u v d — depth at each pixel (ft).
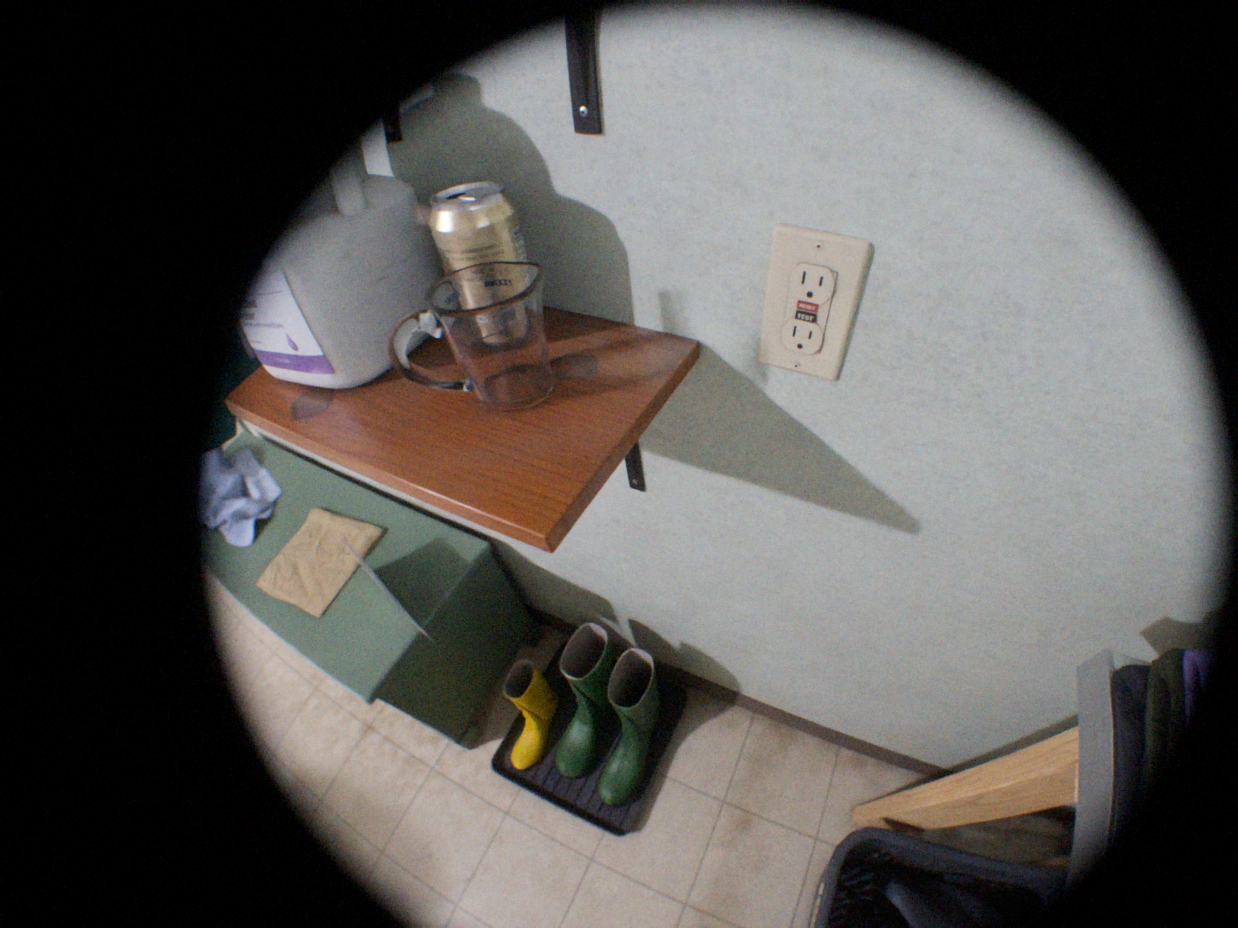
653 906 2.869
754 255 1.068
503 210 0.997
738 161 0.921
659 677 3.920
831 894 2.288
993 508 1.349
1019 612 1.645
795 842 3.161
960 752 2.871
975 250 0.878
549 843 3.084
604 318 1.373
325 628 2.490
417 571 2.776
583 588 3.129
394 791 3.197
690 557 2.258
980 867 2.361
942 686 2.283
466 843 3.028
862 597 1.957
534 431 1.034
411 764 3.341
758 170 0.921
